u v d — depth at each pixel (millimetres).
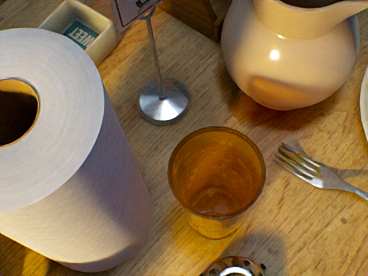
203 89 525
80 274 446
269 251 445
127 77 537
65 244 322
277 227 454
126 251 424
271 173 478
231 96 519
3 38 284
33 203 238
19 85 276
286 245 446
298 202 464
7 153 251
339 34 398
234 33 426
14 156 250
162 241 455
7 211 237
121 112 519
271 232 453
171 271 443
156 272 443
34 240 300
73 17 567
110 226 343
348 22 405
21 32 285
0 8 596
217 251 448
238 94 519
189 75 534
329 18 370
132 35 562
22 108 303
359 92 512
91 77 268
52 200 247
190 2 518
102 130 258
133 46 555
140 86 531
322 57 399
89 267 416
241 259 424
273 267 438
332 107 506
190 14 538
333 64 406
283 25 381
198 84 528
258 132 499
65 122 256
